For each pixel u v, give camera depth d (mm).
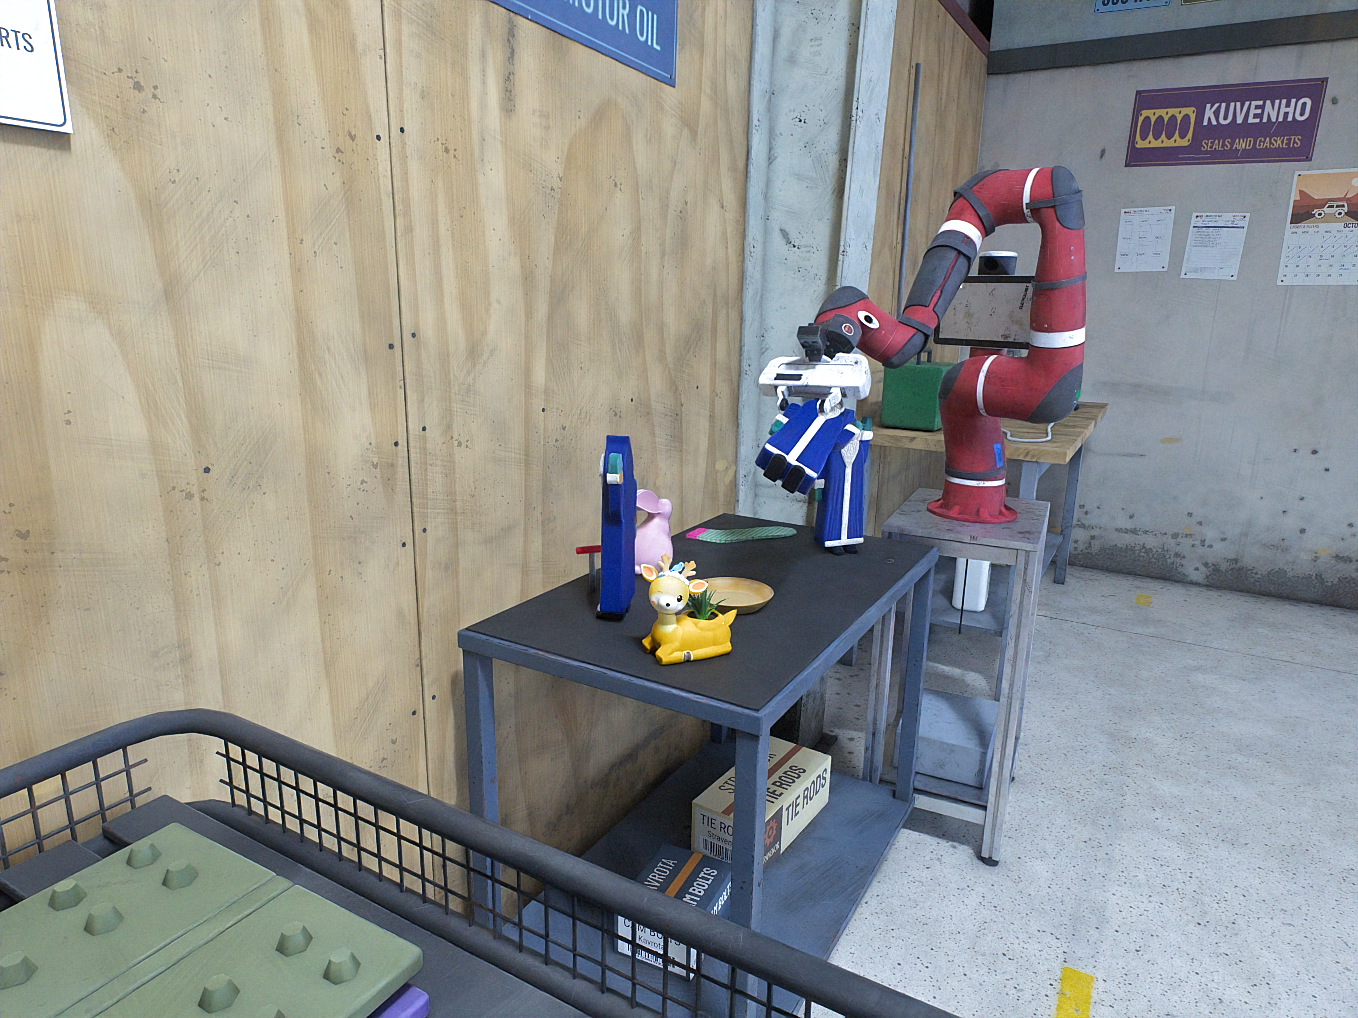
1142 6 3732
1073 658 3219
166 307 974
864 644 3309
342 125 1136
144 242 944
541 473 1601
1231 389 3858
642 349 1839
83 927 689
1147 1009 1627
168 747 1049
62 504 910
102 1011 614
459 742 1507
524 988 708
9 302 844
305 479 1163
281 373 1110
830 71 2076
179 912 708
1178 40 3680
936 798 2055
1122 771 2451
